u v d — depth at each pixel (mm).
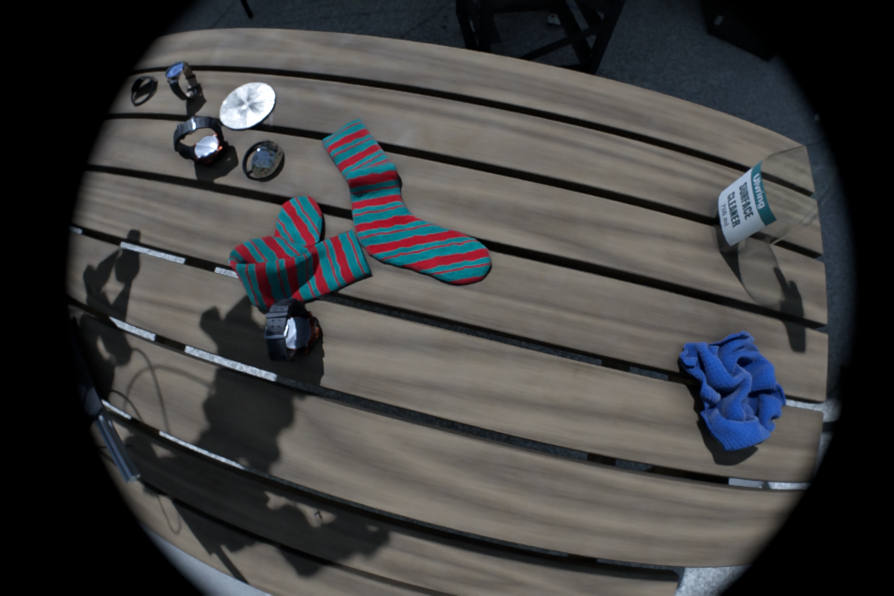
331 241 465
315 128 529
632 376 433
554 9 1497
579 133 529
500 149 519
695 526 383
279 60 571
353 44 579
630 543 380
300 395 424
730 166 534
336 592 609
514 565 628
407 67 563
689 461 405
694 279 468
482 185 503
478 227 485
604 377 433
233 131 529
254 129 552
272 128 540
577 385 430
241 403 420
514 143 522
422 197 497
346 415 419
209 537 627
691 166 517
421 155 530
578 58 1408
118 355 432
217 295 457
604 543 381
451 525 387
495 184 503
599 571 623
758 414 400
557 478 401
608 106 545
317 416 418
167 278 463
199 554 615
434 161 517
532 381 431
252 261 427
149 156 520
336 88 551
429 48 575
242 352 437
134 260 470
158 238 479
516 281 465
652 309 456
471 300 458
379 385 428
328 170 508
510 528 386
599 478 401
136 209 493
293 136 526
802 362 436
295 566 620
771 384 392
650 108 546
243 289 459
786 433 411
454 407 422
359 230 473
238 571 611
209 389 424
